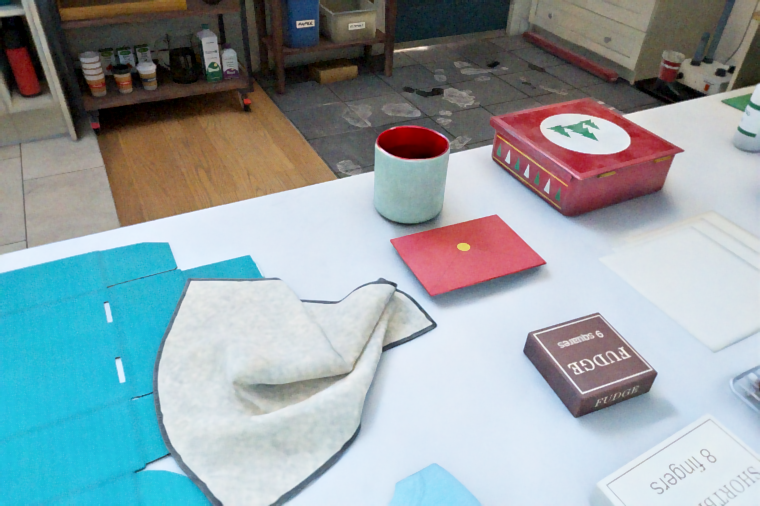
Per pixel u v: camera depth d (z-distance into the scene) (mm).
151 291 618
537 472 473
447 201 785
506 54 3475
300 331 563
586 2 3286
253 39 3007
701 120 1025
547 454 486
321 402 489
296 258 676
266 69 3050
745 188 845
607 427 510
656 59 3147
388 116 2739
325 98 2871
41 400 505
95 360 542
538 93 3029
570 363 530
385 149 743
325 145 2489
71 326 574
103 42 2696
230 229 716
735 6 3158
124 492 442
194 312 593
